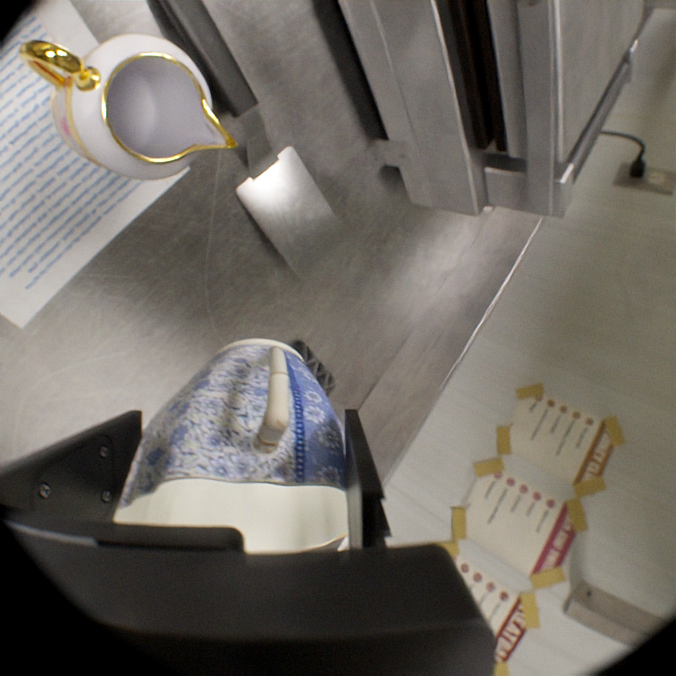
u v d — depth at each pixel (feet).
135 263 0.952
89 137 0.569
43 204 0.752
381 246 1.731
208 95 0.695
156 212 0.956
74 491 0.295
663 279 1.979
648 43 3.430
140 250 0.952
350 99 1.338
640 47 3.424
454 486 1.718
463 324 2.101
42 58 0.434
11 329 0.763
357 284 1.679
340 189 1.432
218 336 1.213
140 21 0.784
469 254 2.390
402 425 1.867
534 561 1.433
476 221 2.410
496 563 1.476
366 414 1.962
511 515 1.567
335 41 1.211
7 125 0.652
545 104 0.996
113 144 0.582
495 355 2.044
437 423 1.923
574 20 0.896
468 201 1.462
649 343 1.807
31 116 0.683
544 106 1.003
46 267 0.791
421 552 0.179
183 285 1.073
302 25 1.103
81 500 0.303
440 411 1.956
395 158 1.507
